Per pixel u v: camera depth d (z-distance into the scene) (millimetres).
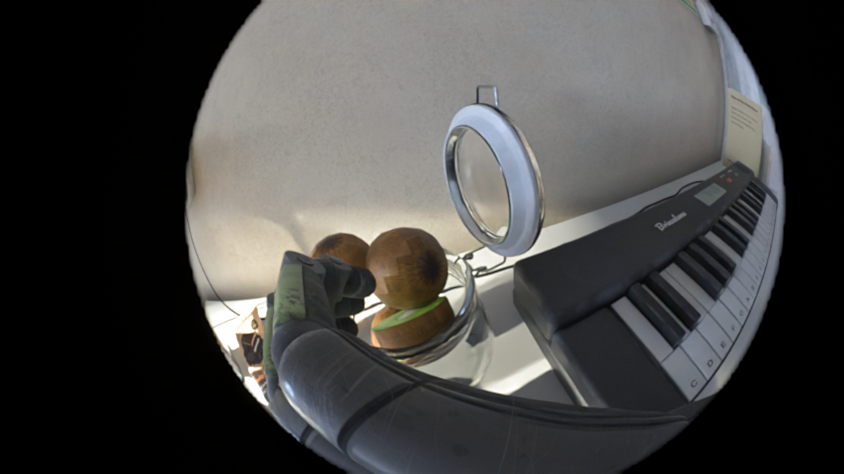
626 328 151
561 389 157
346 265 80
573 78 283
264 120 184
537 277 190
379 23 191
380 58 209
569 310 160
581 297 166
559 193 354
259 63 150
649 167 403
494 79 256
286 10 132
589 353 136
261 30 126
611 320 154
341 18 172
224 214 194
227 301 215
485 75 251
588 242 217
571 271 190
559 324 157
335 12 165
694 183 405
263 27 125
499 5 217
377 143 246
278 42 151
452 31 219
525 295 193
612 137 343
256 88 162
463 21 216
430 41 217
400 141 254
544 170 328
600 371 122
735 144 401
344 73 202
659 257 185
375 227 286
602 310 164
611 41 273
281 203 230
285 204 232
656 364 117
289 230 246
